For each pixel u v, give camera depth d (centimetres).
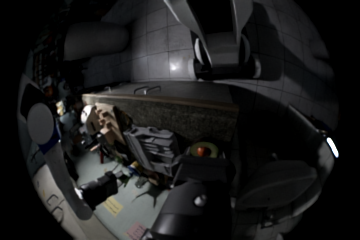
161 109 26.6
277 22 31.8
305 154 25.3
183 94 45.1
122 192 48.1
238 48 21.0
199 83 74.9
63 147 71.6
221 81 87.3
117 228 22.2
